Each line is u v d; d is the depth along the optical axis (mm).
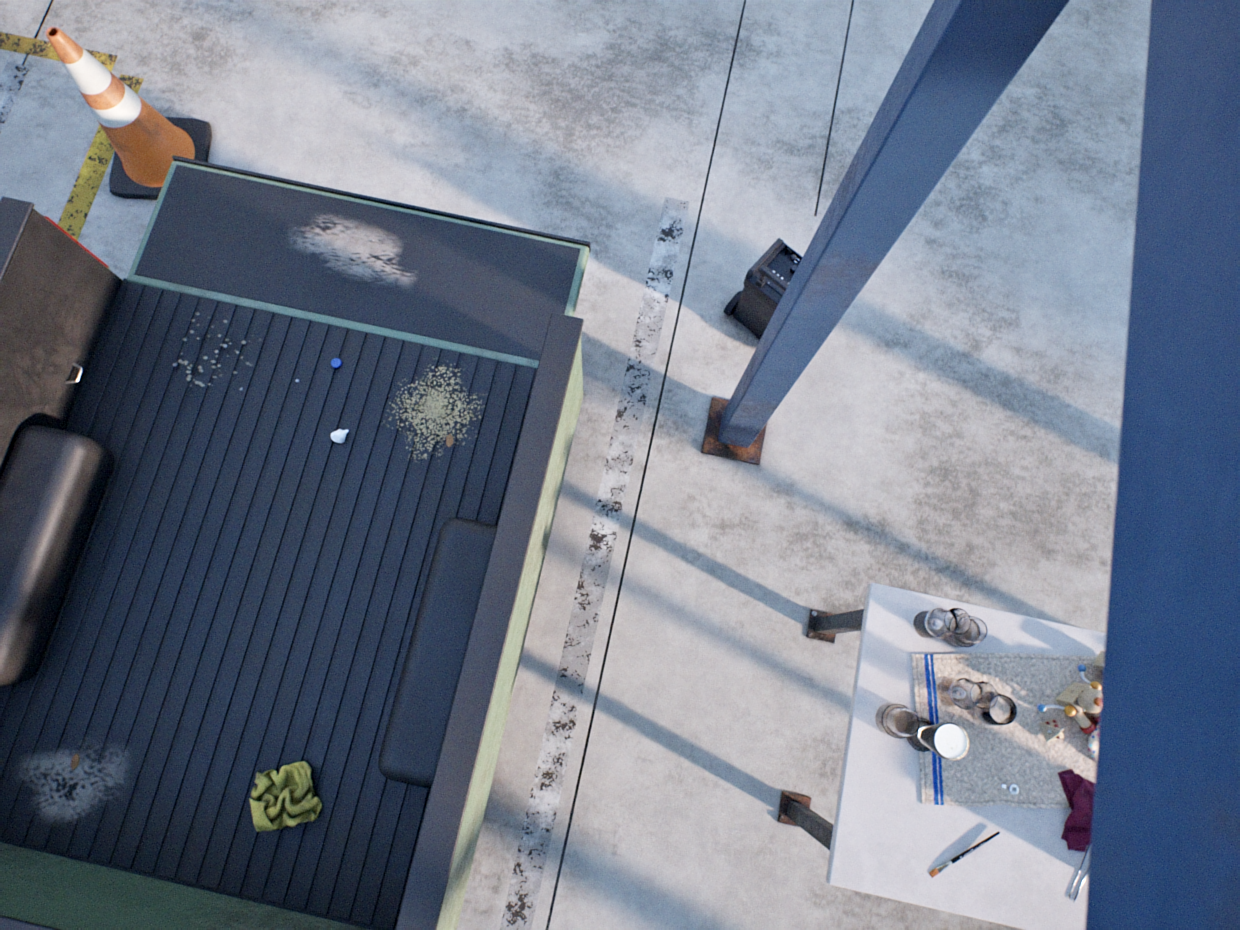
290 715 2325
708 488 3077
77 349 2488
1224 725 240
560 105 3451
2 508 2246
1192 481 276
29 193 3304
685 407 3150
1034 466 3124
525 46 3515
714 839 2791
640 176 3380
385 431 2525
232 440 2515
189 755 2294
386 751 2126
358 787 2284
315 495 2474
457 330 2608
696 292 3263
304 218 2689
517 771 2829
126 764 2285
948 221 3361
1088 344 3246
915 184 1399
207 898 2168
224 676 2346
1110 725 291
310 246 2665
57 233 2310
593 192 3358
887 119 1320
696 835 2793
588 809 2805
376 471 2495
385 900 2218
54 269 2328
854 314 3255
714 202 3359
